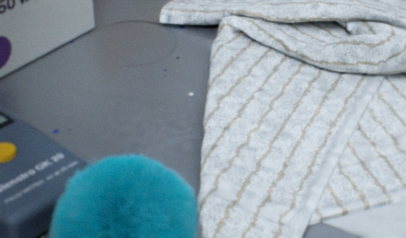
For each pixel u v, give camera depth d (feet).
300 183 1.964
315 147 2.074
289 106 2.207
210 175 1.934
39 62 2.387
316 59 2.323
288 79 2.309
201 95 2.284
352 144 2.110
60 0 2.396
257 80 2.293
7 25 2.270
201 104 2.251
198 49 2.470
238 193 1.903
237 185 1.922
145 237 1.629
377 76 2.335
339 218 1.915
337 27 2.490
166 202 1.660
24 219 1.782
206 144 2.035
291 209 1.892
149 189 1.648
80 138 2.119
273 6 2.486
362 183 1.992
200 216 1.840
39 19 2.356
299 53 2.347
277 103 2.215
